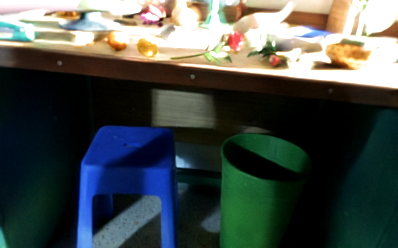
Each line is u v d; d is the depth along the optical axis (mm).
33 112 974
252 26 869
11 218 920
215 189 1552
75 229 1280
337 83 563
